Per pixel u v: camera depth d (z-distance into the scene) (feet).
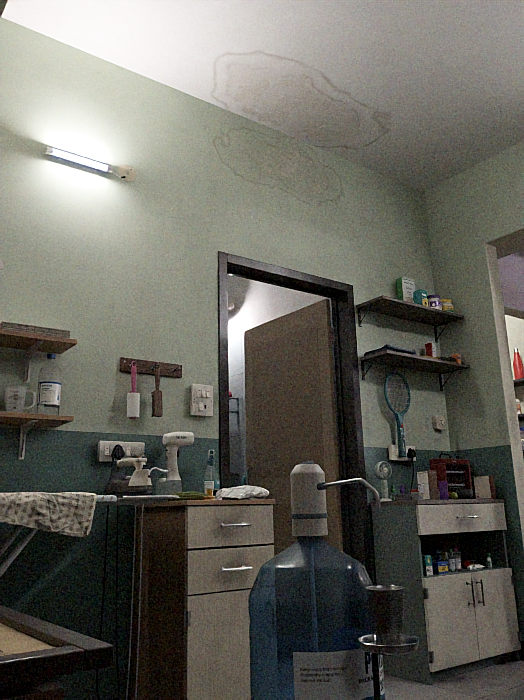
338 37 9.621
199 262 10.181
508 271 15.795
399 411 12.238
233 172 11.048
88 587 8.018
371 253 12.788
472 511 11.142
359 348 11.961
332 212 12.360
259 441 13.430
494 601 10.957
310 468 4.335
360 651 3.807
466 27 9.489
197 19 9.197
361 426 11.489
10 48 9.032
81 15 9.067
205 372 9.783
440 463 11.848
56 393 7.911
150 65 10.113
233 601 7.524
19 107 8.913
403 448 11.767
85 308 8.834
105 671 7.915
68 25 9.245
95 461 8.434
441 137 12.296
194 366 9.688
